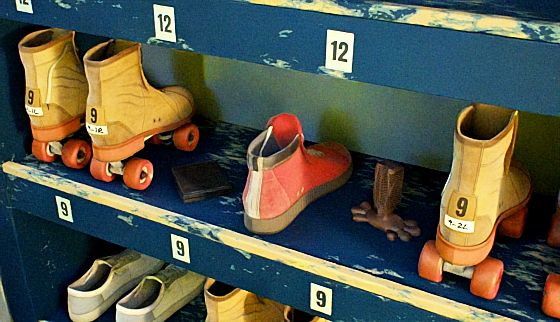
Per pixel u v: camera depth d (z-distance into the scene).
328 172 1.119
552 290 0.824
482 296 0.872
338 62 0.783
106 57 1.109
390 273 0.937
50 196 1.191
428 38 0.716
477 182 0.789
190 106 1.264
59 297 1.455
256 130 1.379
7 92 1.203
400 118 1.207
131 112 1.095
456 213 0.807
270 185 0.991
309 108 1.297
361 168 1.223
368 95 1.220
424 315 0.878
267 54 0.829
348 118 1.262
